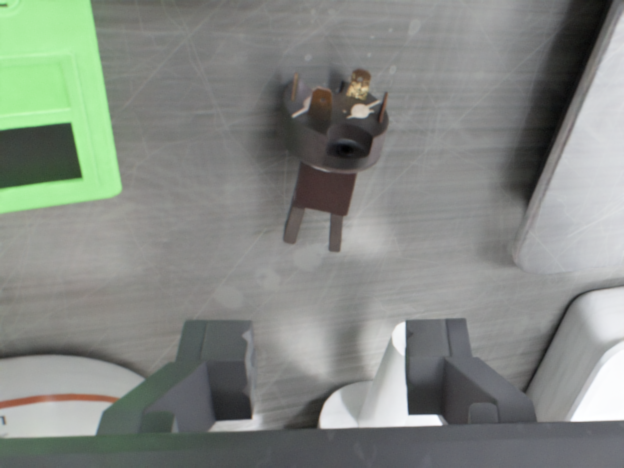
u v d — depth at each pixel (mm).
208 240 331
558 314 485
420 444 165
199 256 335
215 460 157
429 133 341
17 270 303
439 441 166
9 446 156
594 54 317
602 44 313
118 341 350
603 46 313
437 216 379
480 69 329
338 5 282
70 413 315
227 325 202
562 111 365
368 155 290
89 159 264
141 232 314
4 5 226
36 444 157
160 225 316
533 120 362
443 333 207
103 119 258
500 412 186
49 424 308
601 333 455
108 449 157
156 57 268
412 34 303
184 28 265
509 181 383
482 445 167
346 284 386
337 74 302
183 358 191
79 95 248
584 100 328
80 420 315
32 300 315
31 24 229
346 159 286
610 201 383
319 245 360
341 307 396
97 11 249
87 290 323
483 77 332
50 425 308
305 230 350
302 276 369
